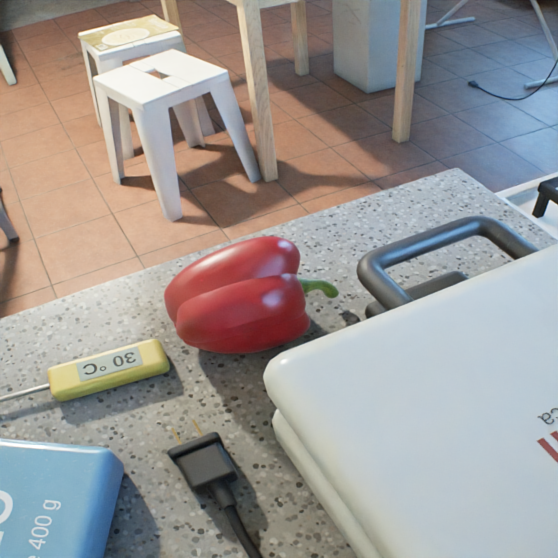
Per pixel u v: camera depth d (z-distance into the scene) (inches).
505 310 10.64
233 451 13.36
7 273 66.20
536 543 7.60
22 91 100.41
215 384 14.72
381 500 8.33
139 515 12.34
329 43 105.23
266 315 13.58
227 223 69.77
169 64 64.70
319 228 18.62
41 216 73.32
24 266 66.84
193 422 13.37
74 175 79.33
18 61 111.08
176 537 11.95
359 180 74.18
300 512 12.22
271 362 10.39
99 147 84.03
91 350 15.71
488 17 112.41
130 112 90.89
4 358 15.67
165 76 70.20
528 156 76.17
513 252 12.41
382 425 9.16
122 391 14.72
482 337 10.25
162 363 14.68
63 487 11.63
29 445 12.41
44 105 95.44
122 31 73.31
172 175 66.56
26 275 65.73
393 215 18.86
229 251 14.10
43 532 10.93
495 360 9.88
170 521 12.21
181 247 67.30
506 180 72.65
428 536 7.83
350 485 8.68
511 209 18.76
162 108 60.43
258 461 13.15
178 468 13.12
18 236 69.98
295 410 9.70
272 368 10.28
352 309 16.18
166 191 67.38
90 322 16.43
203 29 114.37
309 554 11.54
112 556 11.68
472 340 10.22
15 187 78.48
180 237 68.54
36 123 91.08
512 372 9.68
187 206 72.58
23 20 130.17
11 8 138.87
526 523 7.83
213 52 105.41
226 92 64.25
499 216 18.54
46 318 16.63
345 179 74.50
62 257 67.48
